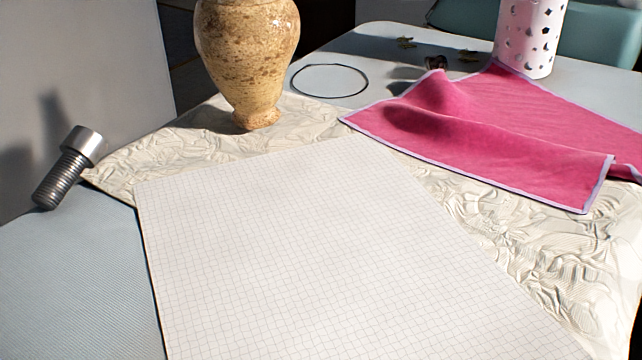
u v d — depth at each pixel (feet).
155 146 1.585
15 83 4.364
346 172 1.465
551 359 0.964
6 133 4.431
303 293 1.118
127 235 1.284
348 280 1.141
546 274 1.140
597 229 1.244
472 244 1.222
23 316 1.089
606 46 2.031
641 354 4.378
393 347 1.005
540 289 1.105
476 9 2.347
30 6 4.272
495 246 1.218
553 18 1.797
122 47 5.079
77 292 1.139
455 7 2.427
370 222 1.292
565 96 1.817
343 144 1.582
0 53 4.197
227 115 1.743
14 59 4.298
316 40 9.159
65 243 1.266
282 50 1.442
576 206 1.317
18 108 4.448
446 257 1.190
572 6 2.102
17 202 4.700
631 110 1.729
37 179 4.787
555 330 1.013
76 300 1.121
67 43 4.620
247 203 1.363
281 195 1.387
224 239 1.256
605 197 1.337
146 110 5.547
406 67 2.035
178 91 8.608
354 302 1.093
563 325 1.022
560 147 1.474
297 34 1.479
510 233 1.253
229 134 1.646
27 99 4.487
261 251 1.220
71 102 4.825
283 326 1.051
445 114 1.687
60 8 4.475
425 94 1.772
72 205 1.384
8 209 4.652
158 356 1.004
